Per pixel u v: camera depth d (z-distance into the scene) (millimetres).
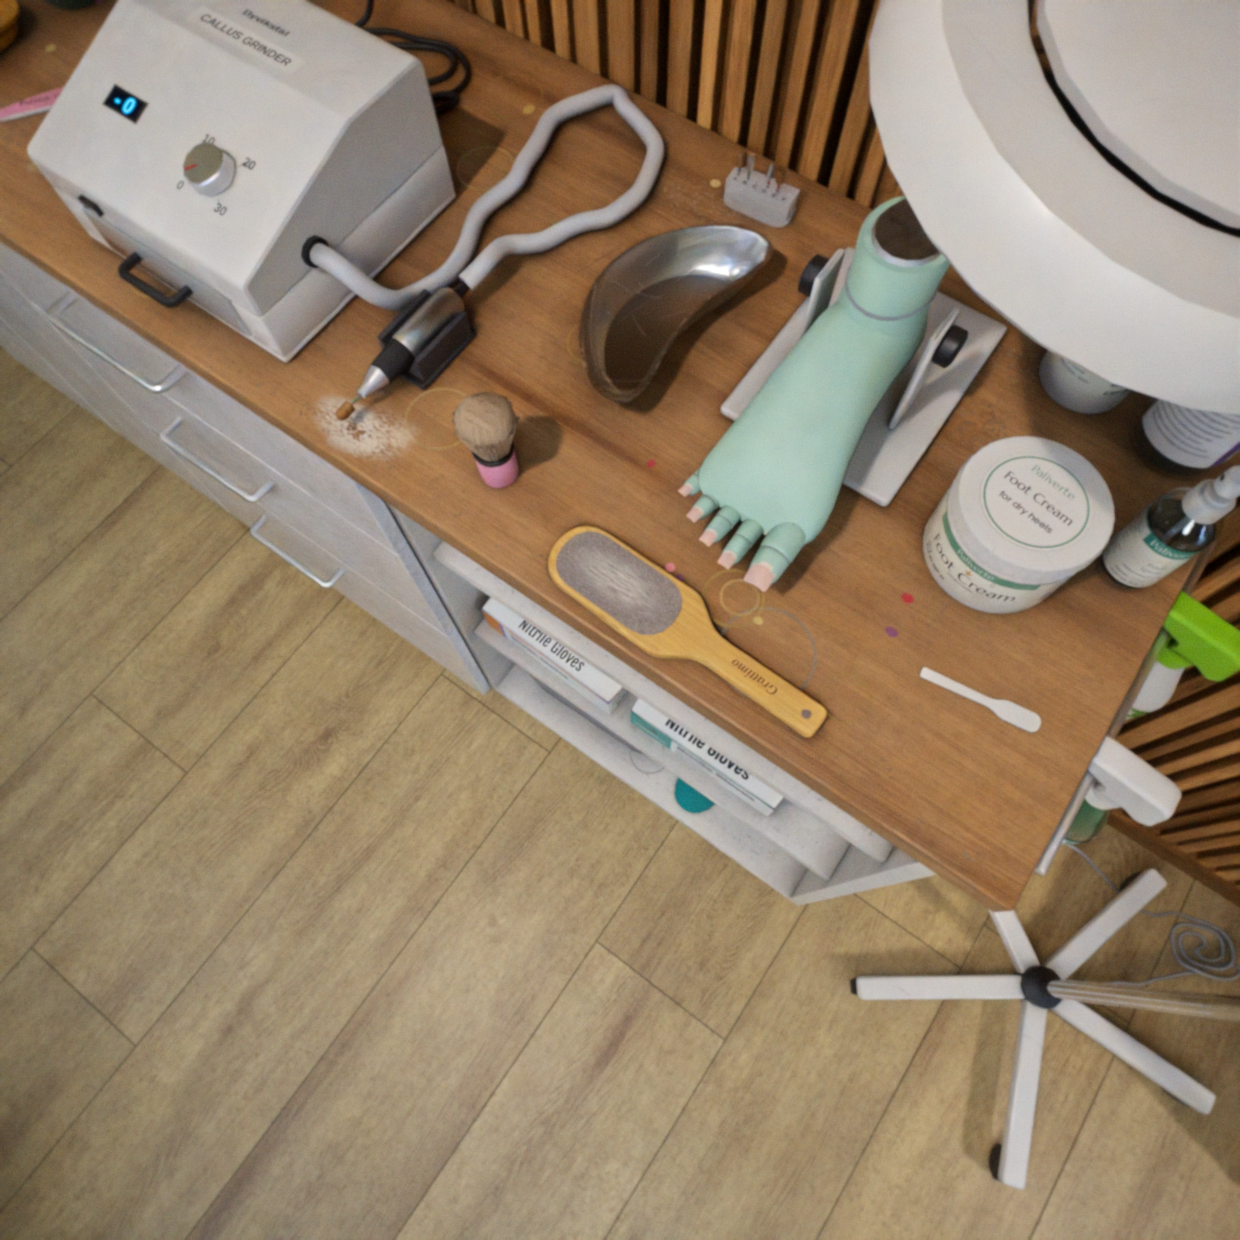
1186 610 681
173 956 1380
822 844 1073
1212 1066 1299
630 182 765
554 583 625
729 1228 1235
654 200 757
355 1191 1259
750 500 587
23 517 1675
